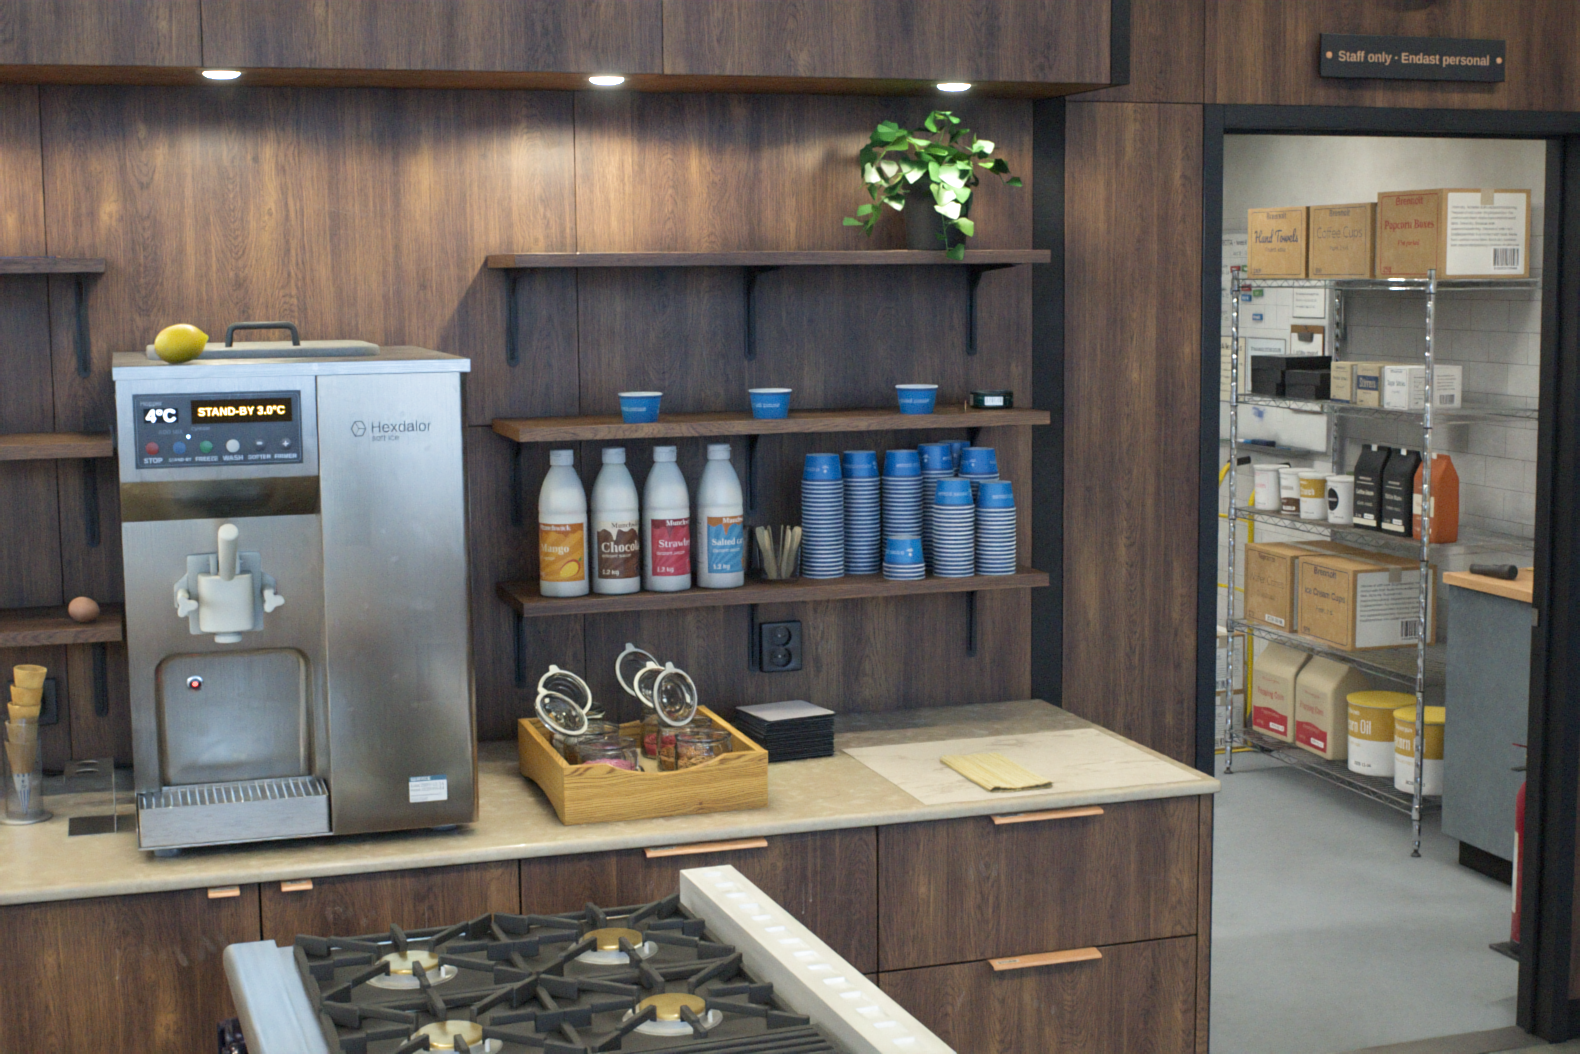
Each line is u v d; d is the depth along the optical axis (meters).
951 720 4.187
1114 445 4.379
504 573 4.015
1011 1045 3.627
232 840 3.241
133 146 3.723
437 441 3.264
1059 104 4.260
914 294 4.207
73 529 3.764
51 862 3.216
